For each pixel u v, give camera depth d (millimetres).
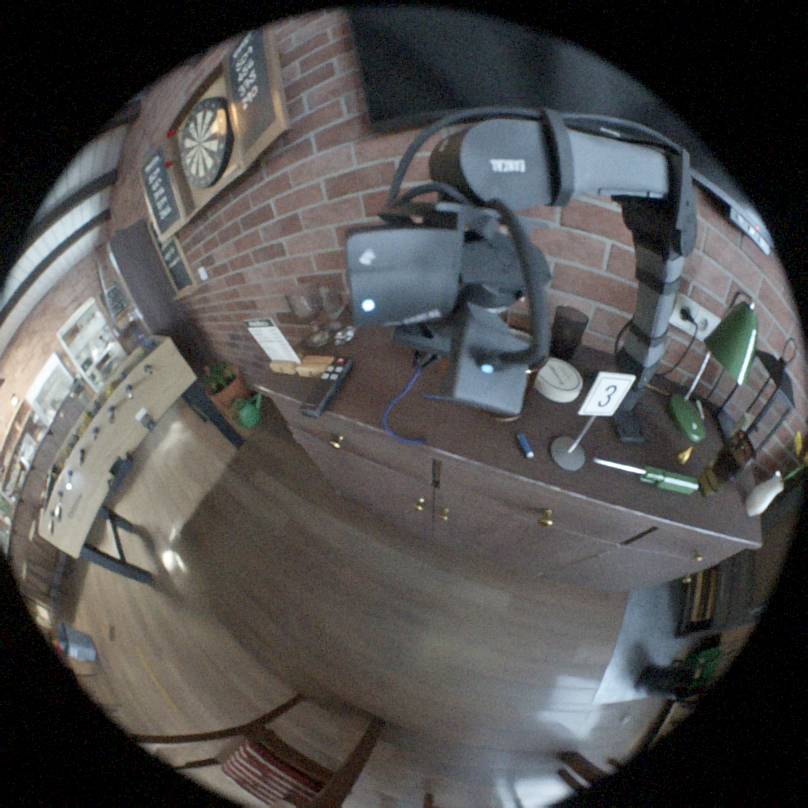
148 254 975
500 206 74
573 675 466
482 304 144
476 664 637
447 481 472
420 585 912
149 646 525
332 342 627
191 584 904
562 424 369
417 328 233
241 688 533
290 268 772
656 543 276
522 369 121
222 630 749
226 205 600
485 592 847
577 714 295
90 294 1477
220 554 1046
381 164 388
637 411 354
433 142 305
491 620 759
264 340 511
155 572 914
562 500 337
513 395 121
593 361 464
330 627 809
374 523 1130
